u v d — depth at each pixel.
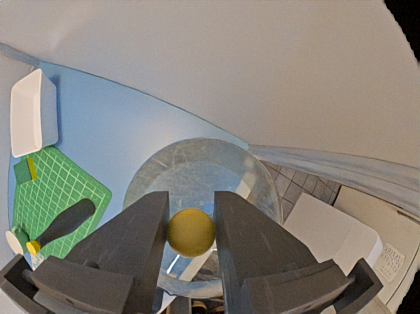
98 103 0.295
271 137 0.170
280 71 0.059
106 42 0.110
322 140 0.091
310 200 0.941
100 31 0.091
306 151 0.128
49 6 0.054
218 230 0.083
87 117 0.300
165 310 0.921
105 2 0.054
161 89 0.211
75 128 0.306
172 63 0.114
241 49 0.061
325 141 0.088
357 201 0.738
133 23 0.072
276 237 0.055
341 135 0.065
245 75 0.082
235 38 0.055
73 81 0.290
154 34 0.079
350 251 0.421
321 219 0.759
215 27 0.054
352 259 0.380
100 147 0.308
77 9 0.061
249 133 0.212
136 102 0.290
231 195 0.095
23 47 0.171
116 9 0.060
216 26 0.053
